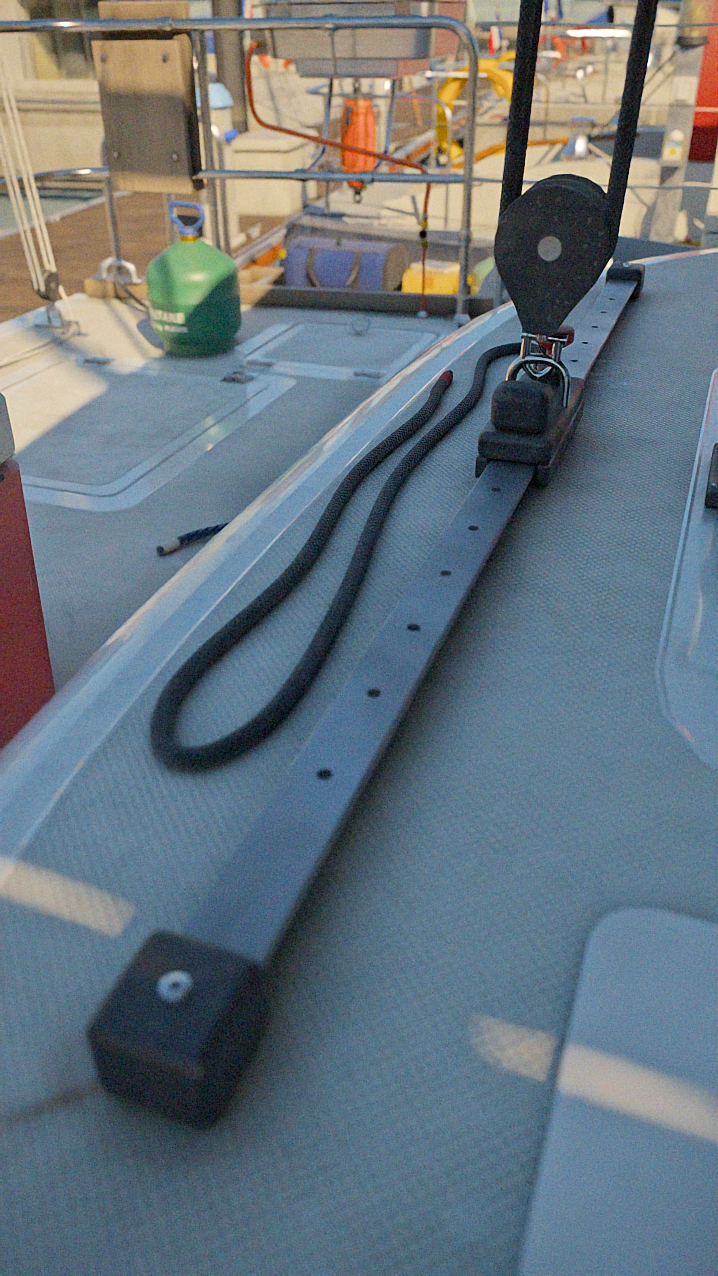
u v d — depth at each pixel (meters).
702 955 0.337
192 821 0.403
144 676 0.493
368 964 0.341
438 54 2.166
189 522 1.403
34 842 0.393
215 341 2.085
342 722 0.423
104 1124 0.292
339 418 1.765
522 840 0.392
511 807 0.408
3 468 0.744
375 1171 0.279
